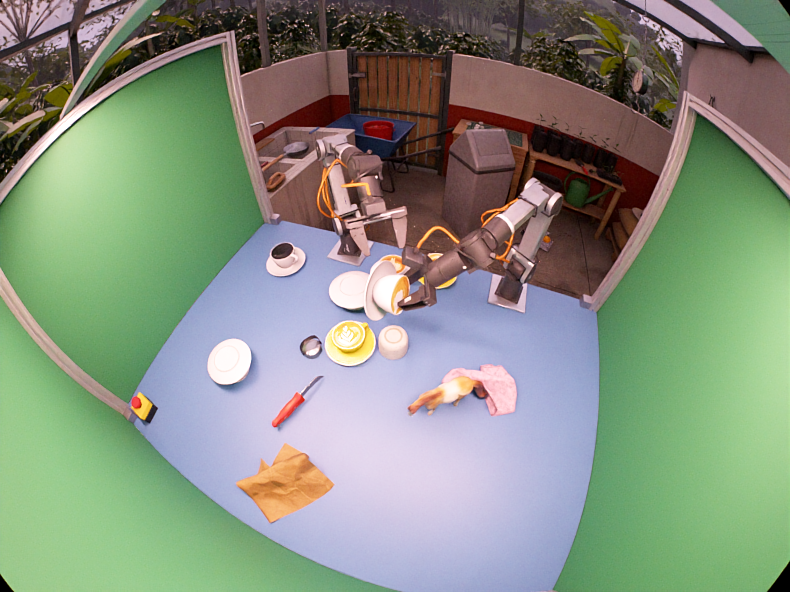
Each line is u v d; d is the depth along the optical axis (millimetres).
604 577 219
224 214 1007
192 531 291
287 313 943
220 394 749
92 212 460
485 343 869
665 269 525
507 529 512
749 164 131
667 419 364
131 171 553
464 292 997
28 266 244
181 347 842
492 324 913
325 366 824
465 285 1017
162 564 127
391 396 768
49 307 344
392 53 2083
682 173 433
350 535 522
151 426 644
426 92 2322
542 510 531
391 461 653
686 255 430
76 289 451
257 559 335
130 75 363
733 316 227
